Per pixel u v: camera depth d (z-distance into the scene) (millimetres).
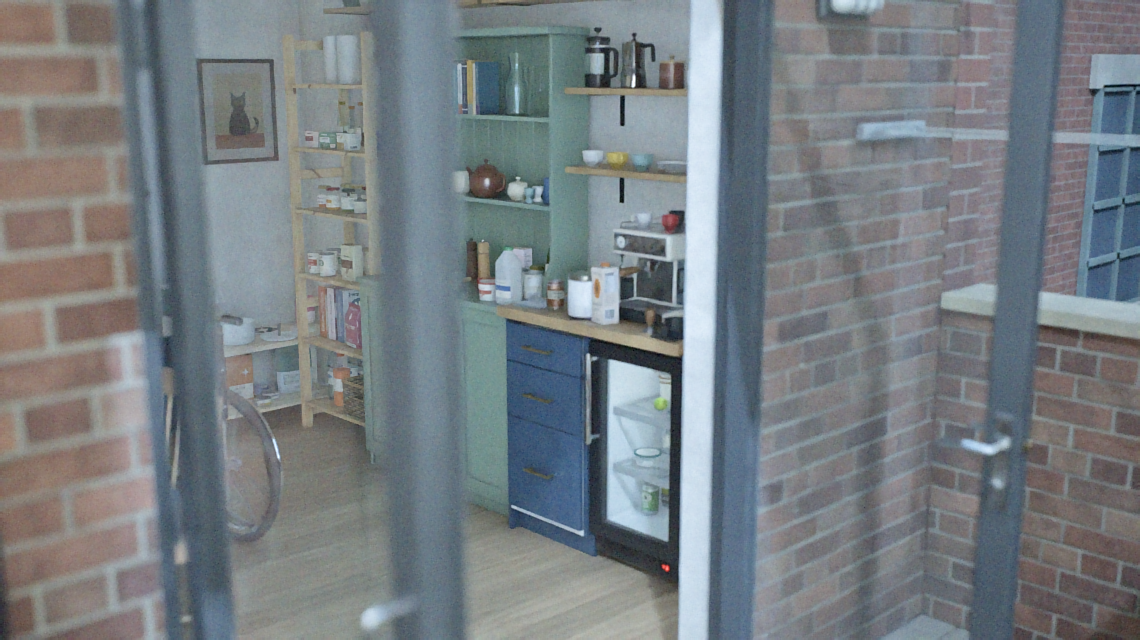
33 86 1764
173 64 1813
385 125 1350
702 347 3178
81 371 1880
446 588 1456
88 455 1908
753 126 2847
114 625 1983
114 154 1867
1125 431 3405
